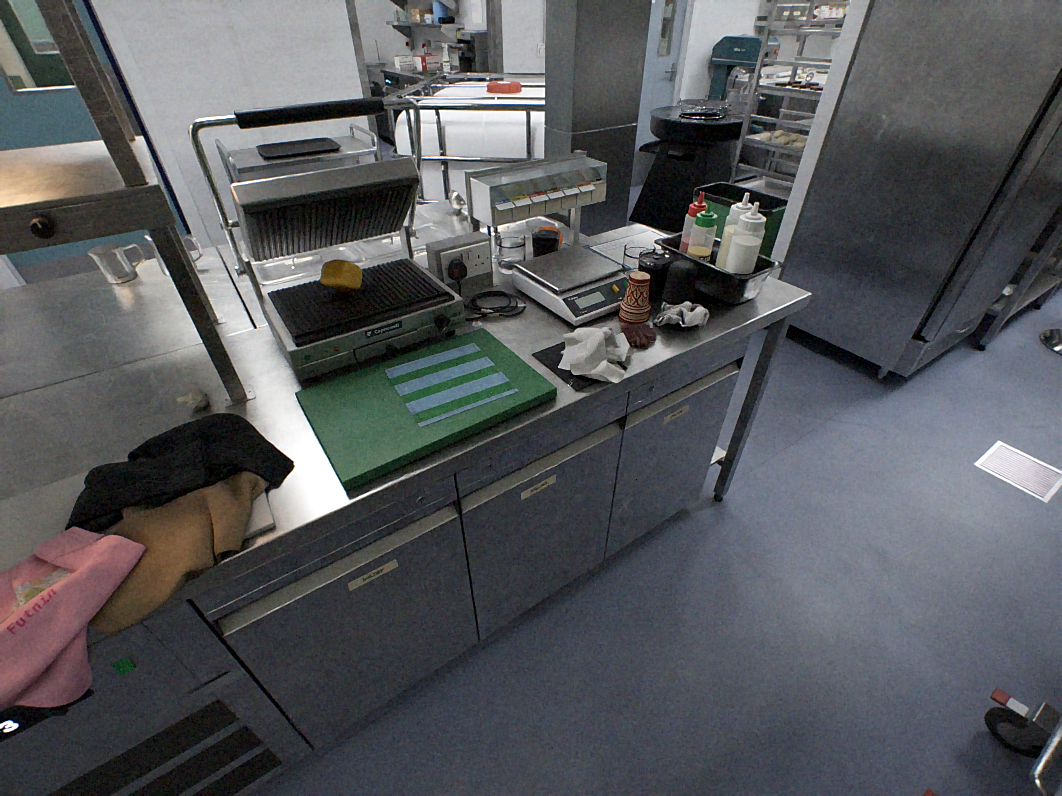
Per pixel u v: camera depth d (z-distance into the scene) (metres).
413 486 0.886
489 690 1.428
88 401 1.039
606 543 1.551
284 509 0.814
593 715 1.376
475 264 1.354
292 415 0.999
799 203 2.530
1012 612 1.599
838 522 1.878
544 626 1.573
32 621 0.629
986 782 1.253
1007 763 1.284
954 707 1.386
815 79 5.119
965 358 2.727
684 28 4.593
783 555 1.768
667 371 1.175
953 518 1.889
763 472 2.079
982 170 1.915
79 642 0.654
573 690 1.427
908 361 2.376
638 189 5.205
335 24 3.083
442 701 1.406
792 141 3.052
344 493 0.840
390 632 1.124
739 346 1.364
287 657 0.967
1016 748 1.283
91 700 0.760
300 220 1.022
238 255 1.094
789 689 1.425
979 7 1.768
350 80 3.279
